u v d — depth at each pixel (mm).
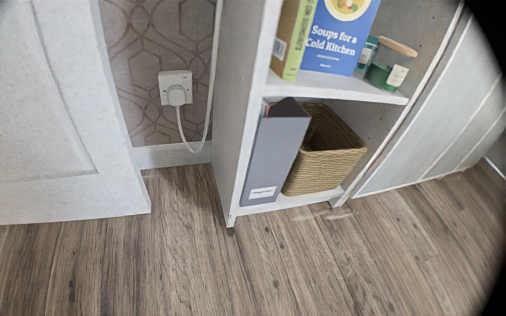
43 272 415
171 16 388
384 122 423
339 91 305
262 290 464
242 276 486
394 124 397
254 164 408
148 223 562
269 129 347
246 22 252
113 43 398
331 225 606
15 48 196
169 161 702
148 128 599
